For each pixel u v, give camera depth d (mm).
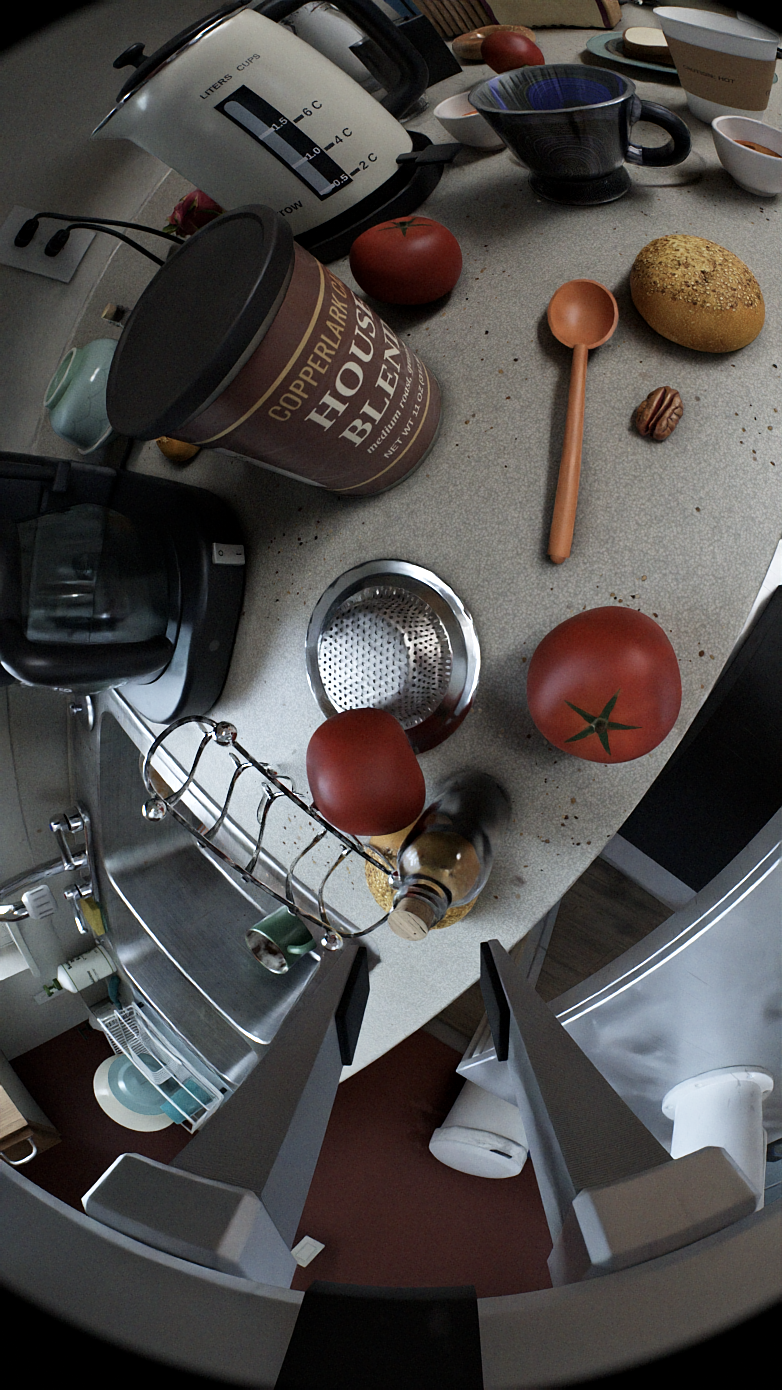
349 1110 912
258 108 75
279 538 265
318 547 251
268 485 265
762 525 139
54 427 261
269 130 95
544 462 184
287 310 98
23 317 208
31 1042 588
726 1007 205
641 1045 241
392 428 175
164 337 106
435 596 219
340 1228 453
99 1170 352
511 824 214
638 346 150
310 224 184
